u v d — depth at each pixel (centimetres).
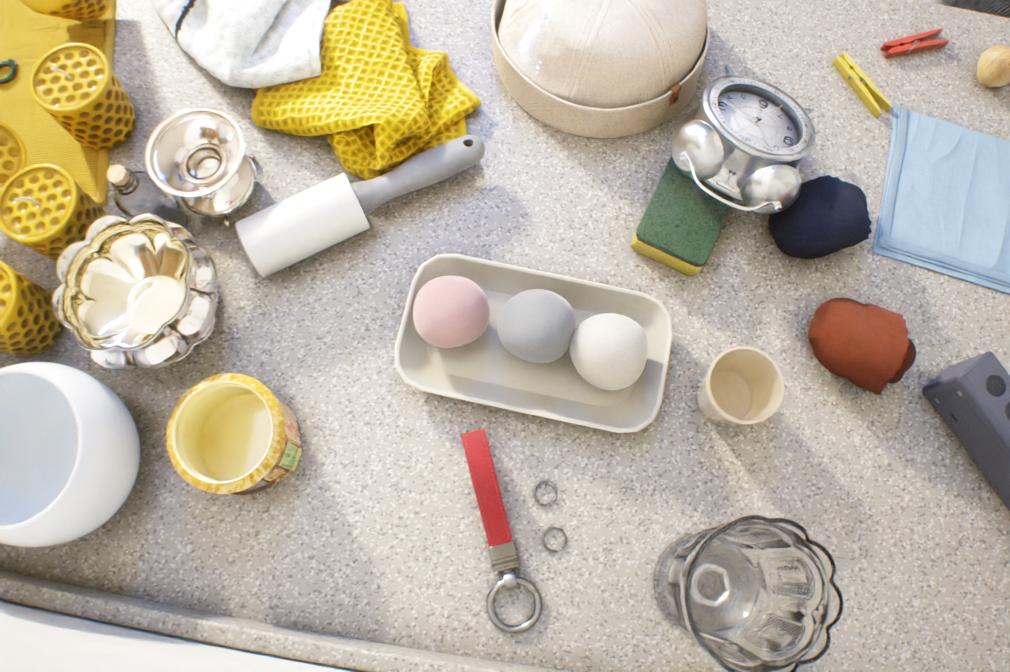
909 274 65.0
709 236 62.3
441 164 63.3
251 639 53.3
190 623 53.5
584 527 59.4
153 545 58.7
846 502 59.9
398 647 56.1
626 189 66.8
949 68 70.6
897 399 62.1
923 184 66.9
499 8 69.0
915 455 60.9
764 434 61.3
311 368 62.5
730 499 60.0
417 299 59.1
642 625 57.5
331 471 60.4
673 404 61.9
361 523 59.3
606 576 58.4
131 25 71.1
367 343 63.1
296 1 69.4
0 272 56.3
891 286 64.7
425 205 66.2
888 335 57.7
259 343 63.0
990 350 63.2
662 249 62.2
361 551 58.8
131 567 58.2
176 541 58.8
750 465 60.7
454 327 57.6
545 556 58.8
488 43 70.6
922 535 59.2
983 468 59.6
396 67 65.8
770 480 60.4
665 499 60.0
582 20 60.5
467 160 63.8
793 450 61.0
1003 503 59.9
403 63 66.0
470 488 60.1
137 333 60.6
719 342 63.3
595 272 64.8
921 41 71.1
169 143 60.7
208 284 58.3
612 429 59.2
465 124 68.3
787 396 62.1
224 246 65.2
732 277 64.7
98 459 51.1
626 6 60.2
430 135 65.9
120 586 57.9
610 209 66.3
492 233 65.6
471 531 59.3
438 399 61.9
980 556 58.8
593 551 58.9
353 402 61.8
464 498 59.9
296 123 65.1
